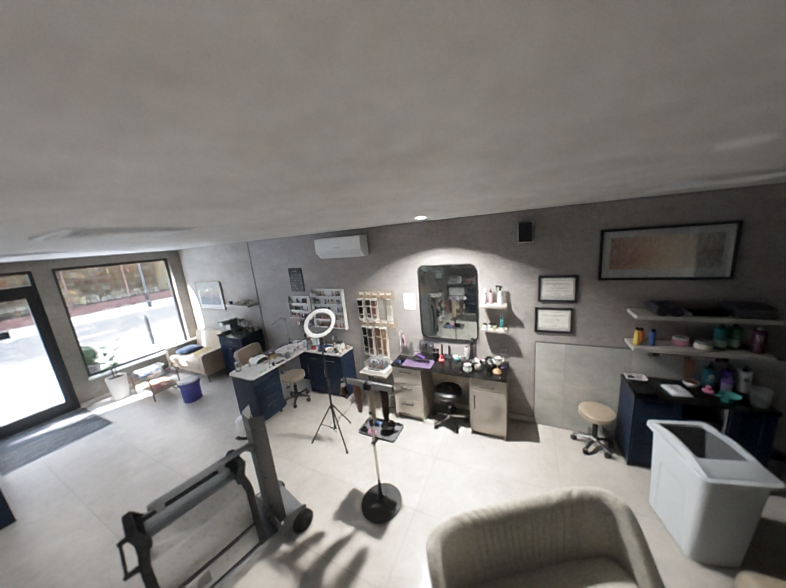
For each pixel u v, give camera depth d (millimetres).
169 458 3149
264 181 682
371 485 2590
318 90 301
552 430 3081
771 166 1134
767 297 2159
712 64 309
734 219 2144
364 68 269
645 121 483
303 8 193
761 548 1800
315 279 4215
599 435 2940
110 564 2062
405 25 218
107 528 2354
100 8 176
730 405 2126
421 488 2514
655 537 1940
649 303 2462
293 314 4553
